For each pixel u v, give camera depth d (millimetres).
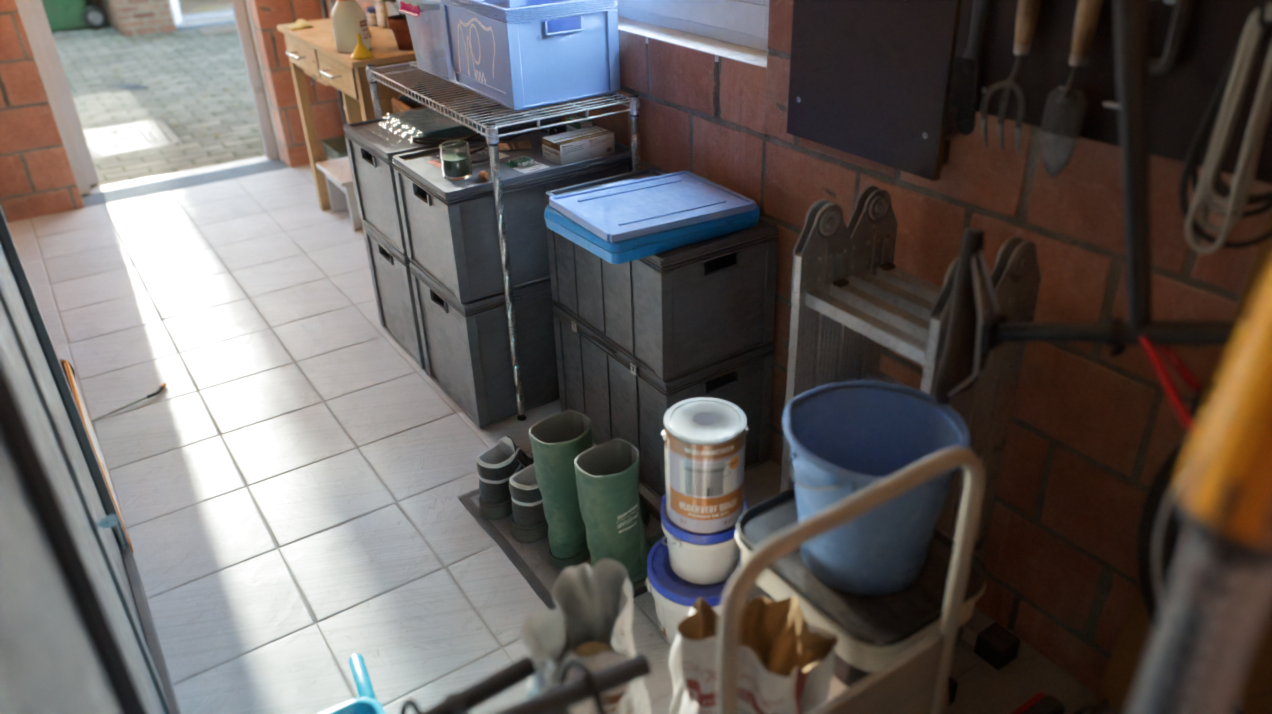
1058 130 1522
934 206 1889
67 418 2007
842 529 1457
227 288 3743
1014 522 1961
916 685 1389
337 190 4430
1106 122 1497
